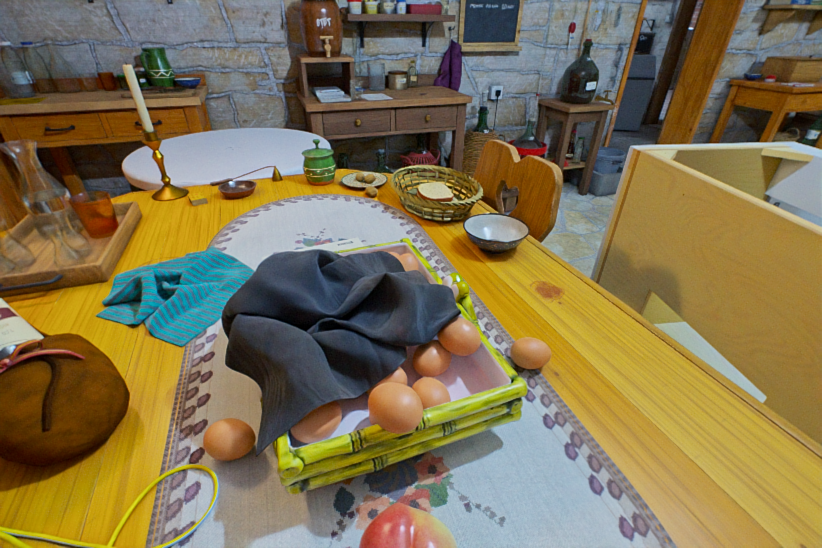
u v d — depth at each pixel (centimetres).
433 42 259.4
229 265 77.4
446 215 95.3
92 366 45.4
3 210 188.9
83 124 189.2
